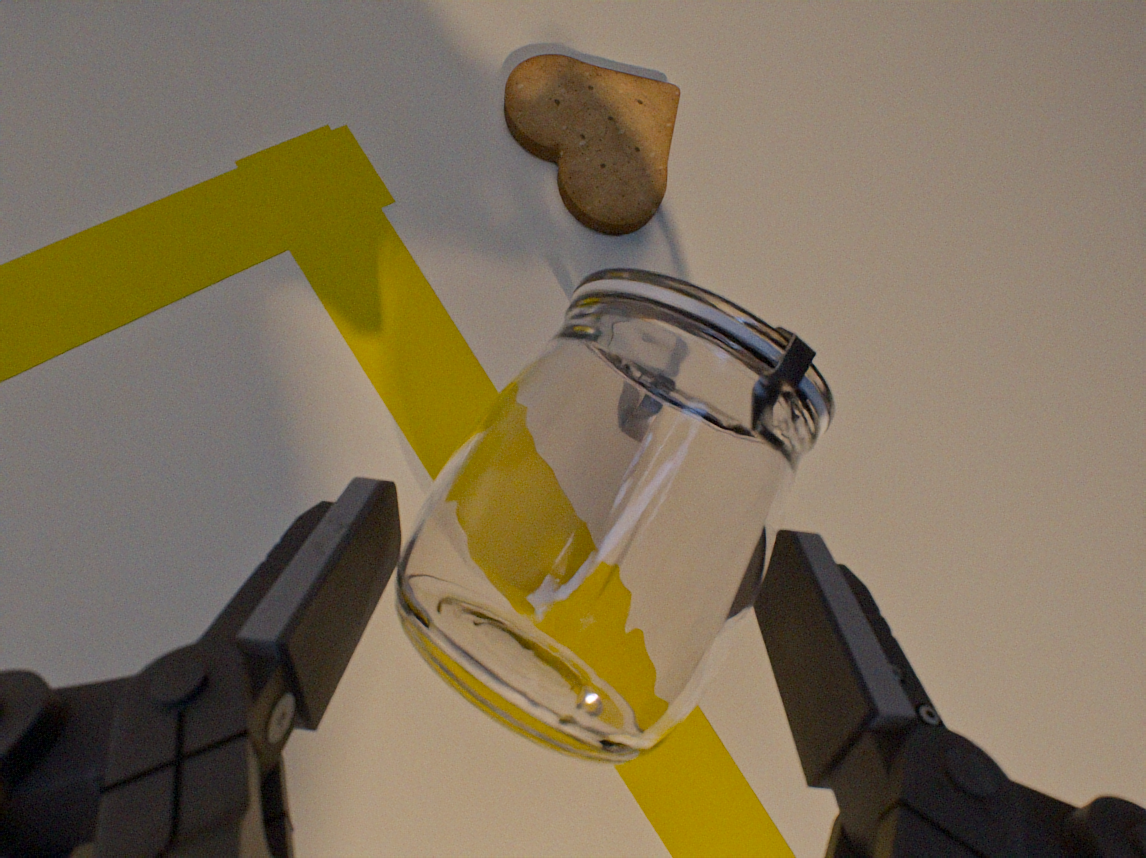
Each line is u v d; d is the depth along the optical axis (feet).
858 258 0.628
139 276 0.459
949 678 0.560
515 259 0.536
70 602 0.410
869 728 0.212
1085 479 0.646
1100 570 0.628
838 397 0.589
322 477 0.464
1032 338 0.666
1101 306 0.702
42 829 0.171
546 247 0.546
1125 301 0.714
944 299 0.645
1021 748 0.565
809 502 0.560
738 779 0.495
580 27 0.600
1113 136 0.768
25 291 0.439
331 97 0.524
